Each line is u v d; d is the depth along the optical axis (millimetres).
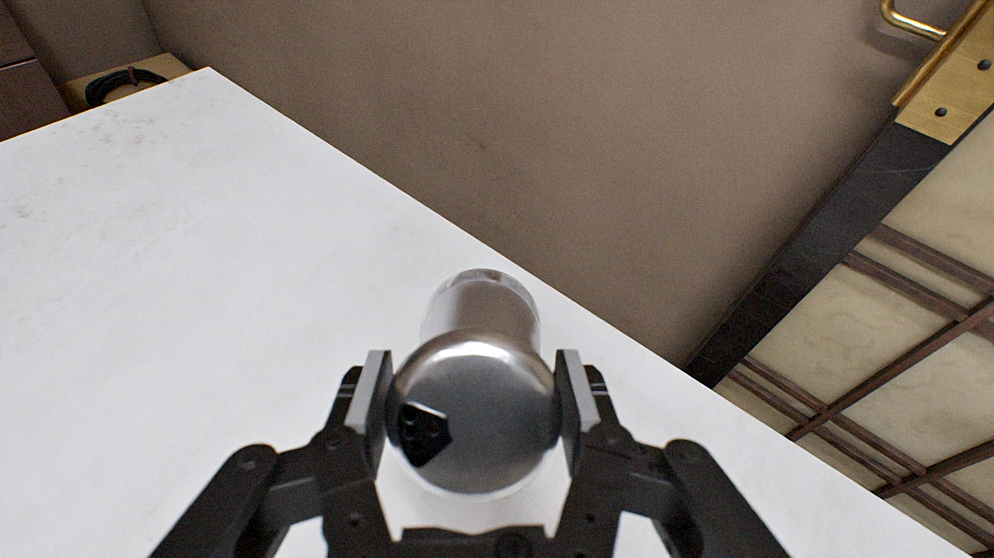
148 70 1064
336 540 98
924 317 395
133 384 360
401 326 419
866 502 375
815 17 384
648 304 664
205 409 355
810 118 425
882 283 400
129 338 382
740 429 399
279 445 347
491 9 558
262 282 428
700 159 505
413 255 468
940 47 311
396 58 697
